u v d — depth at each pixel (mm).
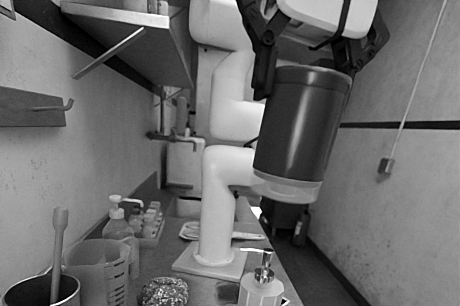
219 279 704
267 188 302
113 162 823
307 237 3329
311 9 226
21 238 422
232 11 543
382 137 2034
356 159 2364
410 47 1808
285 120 240
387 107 2000
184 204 1506
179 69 873
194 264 732
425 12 1699
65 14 487
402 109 1844
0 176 370
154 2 658
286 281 731
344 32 242
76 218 604
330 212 2777
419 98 1701
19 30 388
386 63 2045
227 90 614
